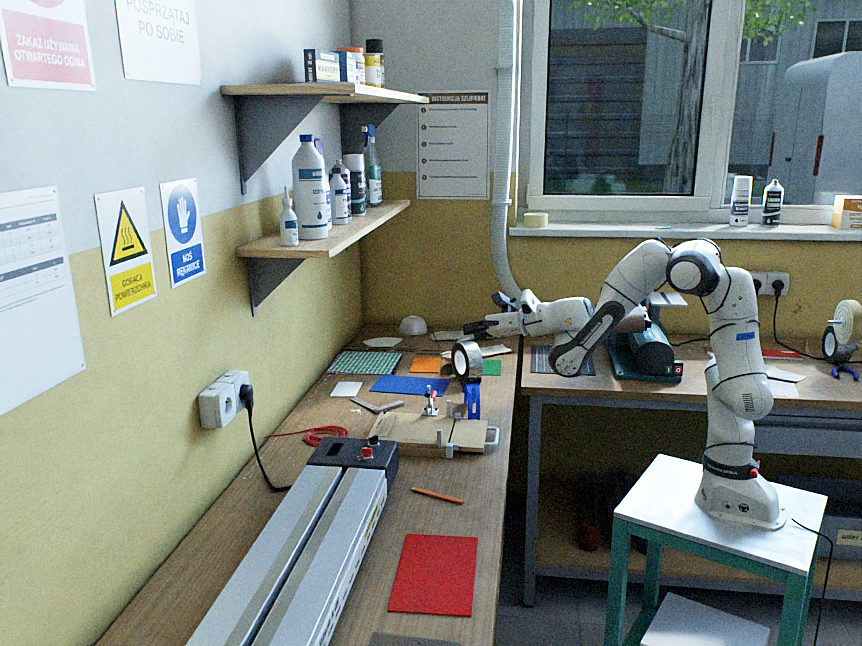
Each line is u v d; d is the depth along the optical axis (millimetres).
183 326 1469
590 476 2917
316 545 1289
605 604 2565
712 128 2712
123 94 1230
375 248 2916
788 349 2618
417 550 1410
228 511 1561
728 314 1646
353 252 2829
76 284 1120
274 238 1852
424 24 2641
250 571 1216
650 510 1810
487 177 2767
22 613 1024
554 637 2404
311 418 2045
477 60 2651
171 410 1431
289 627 1081
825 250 2668
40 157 1030
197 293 1525
